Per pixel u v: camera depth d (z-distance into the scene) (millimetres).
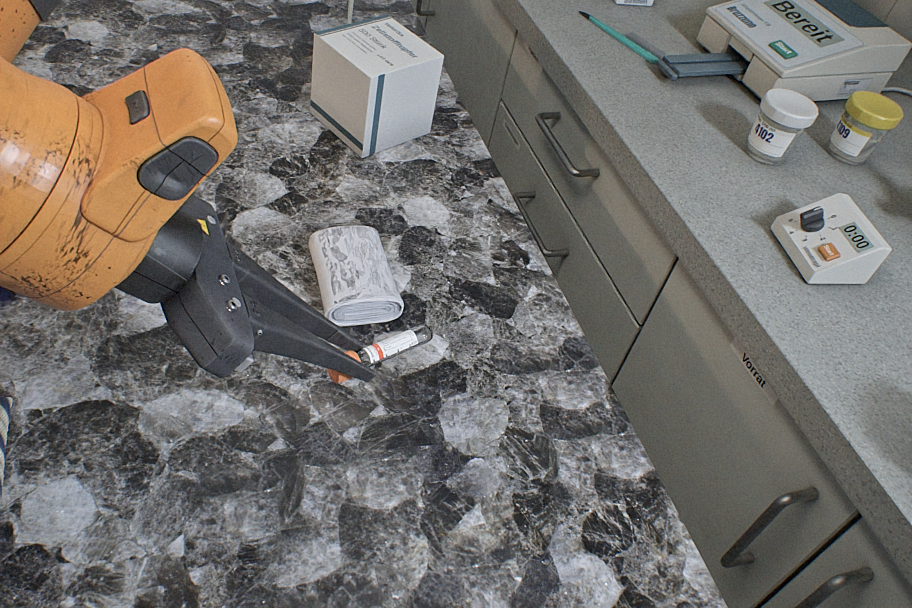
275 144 914
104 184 306
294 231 811
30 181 292
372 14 1185
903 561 578
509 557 588
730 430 785
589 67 999
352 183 883
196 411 638
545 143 1118
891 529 586
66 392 633
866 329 714
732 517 794
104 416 623
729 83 1024
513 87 1204
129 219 318
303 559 563
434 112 1014
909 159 951
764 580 757
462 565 578
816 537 687
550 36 1045
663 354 885
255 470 608
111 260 323
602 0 1155
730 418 783
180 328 367
